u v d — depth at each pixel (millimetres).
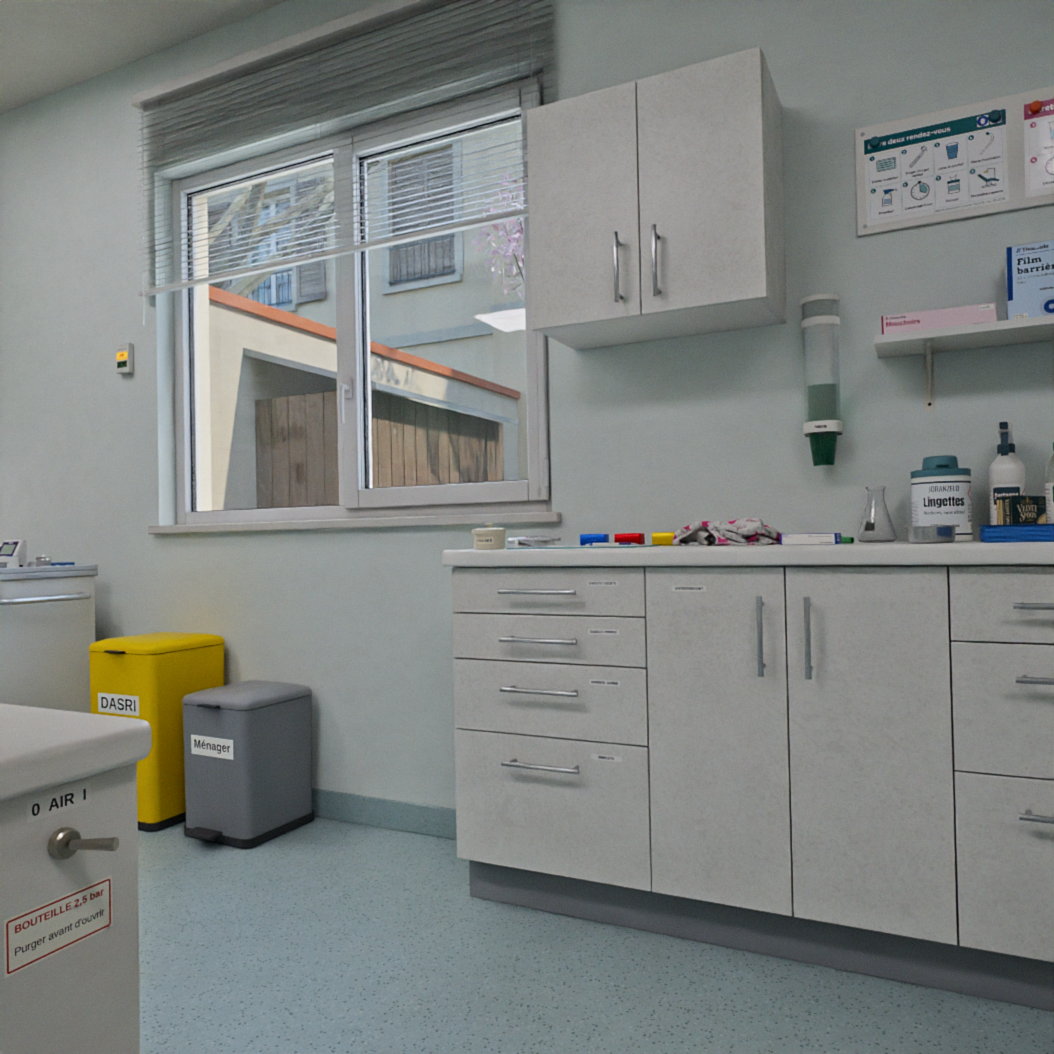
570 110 2032
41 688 2874
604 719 1870
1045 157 1830
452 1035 1507
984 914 1539
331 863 2327
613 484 2286
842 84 2028
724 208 1865
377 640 2633
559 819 1918
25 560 3159
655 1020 1541
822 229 2047
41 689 2874
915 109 1957
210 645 2906
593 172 2004
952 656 1564
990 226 1888
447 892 2120
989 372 1888
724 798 1751
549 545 2281
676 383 2209
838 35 2033
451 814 2497
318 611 2738
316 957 1801
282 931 1925
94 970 637
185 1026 1552
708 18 2174
